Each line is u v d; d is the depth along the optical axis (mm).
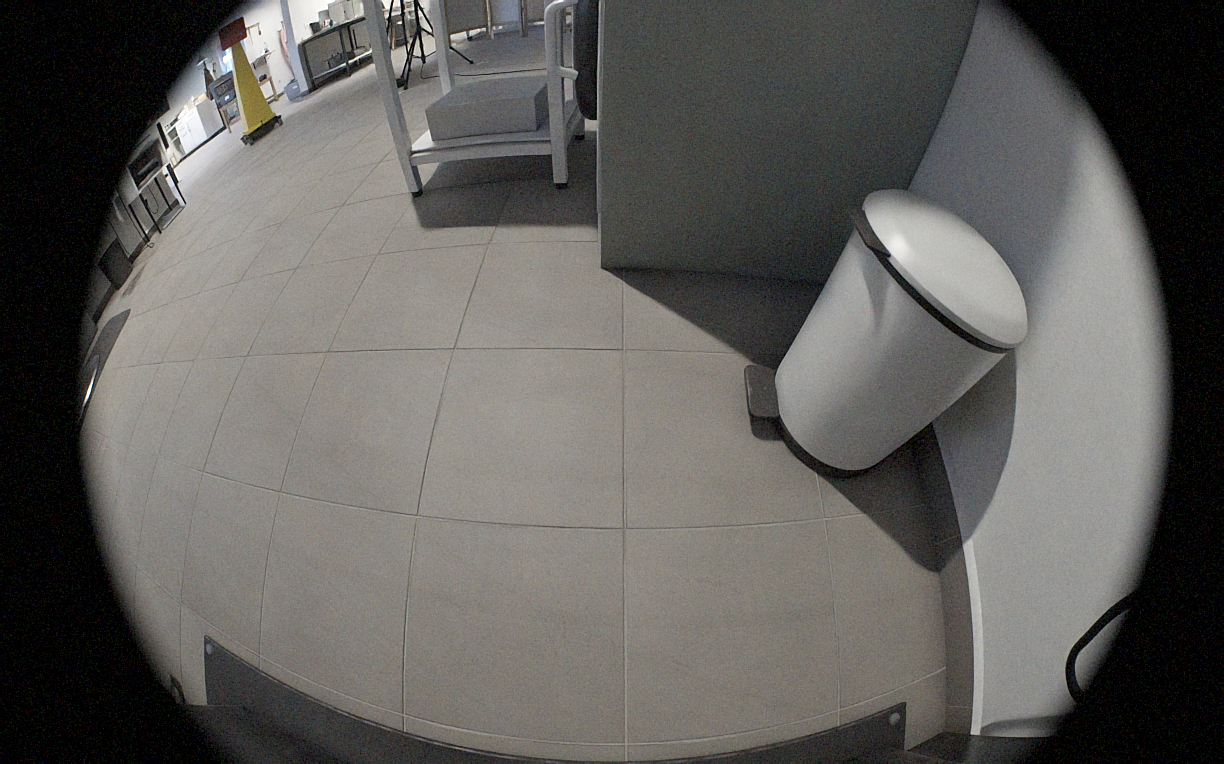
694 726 377
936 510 508
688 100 476
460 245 814
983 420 427
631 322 706
